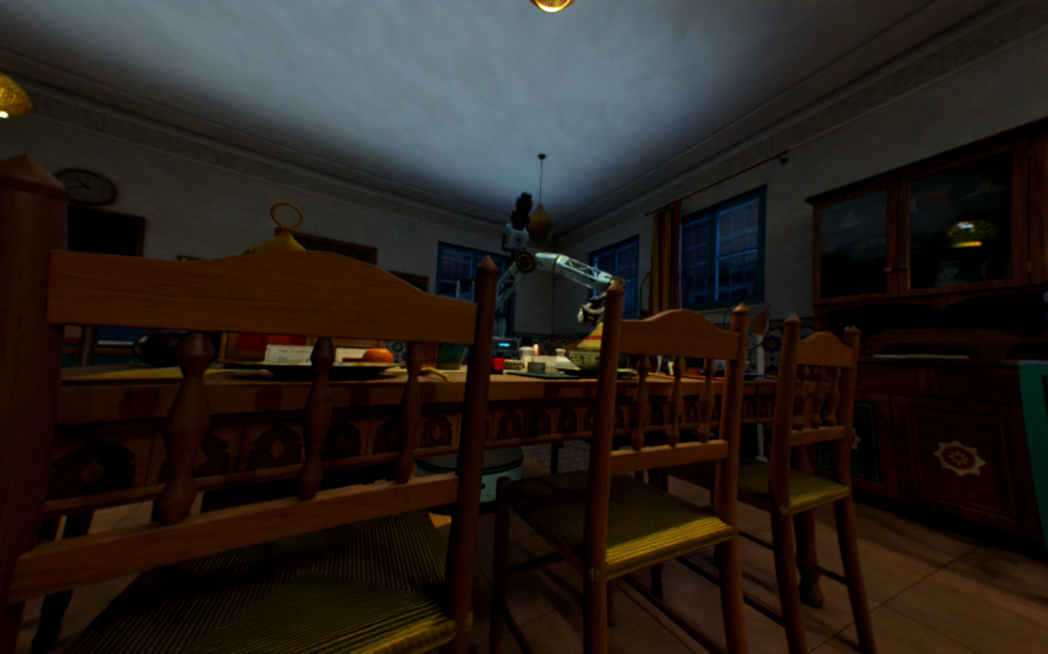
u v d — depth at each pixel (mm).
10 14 2790
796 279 2954
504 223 5517
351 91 3025
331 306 394
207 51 2818
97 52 2985
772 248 3120
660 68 2670
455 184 4411
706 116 3147
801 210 2977
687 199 3873
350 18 2424
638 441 644
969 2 2343
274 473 501
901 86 2611
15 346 302
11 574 316
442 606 484
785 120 3158
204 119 3590
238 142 3866
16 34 2948
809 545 1261
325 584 532
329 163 4095
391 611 473
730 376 787
